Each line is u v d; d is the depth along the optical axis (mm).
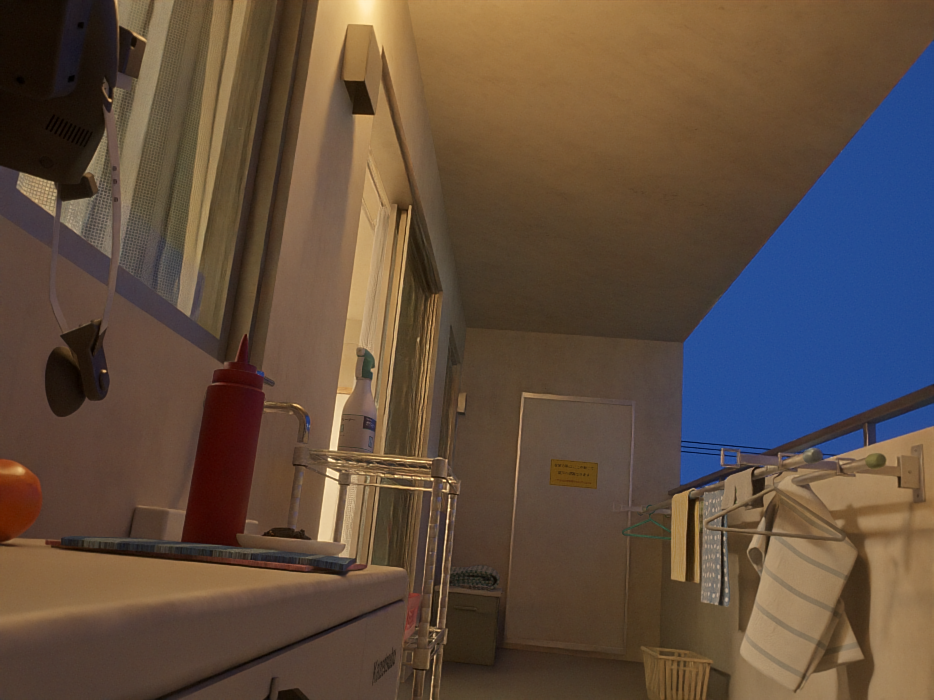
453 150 3575
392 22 2391
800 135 3195
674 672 3840
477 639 4786
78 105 377
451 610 4837
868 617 2469
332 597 440
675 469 5996
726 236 4210
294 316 1601
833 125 3104
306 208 1630
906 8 2447
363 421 1559
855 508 2620
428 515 4498
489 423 6167
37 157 385
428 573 1446
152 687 220
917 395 2327
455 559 5928
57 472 810
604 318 5807
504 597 5840
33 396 761
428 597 1437
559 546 5901
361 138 2088
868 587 2484
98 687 190
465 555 5931
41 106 372
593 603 5787
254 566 492
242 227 1442
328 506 6098
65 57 349
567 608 5789
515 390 6220
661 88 2970
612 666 5276
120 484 942
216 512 718
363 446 1552
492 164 3670
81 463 854
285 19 1575
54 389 430
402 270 3192
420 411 4102
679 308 5431
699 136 3271
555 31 2706
